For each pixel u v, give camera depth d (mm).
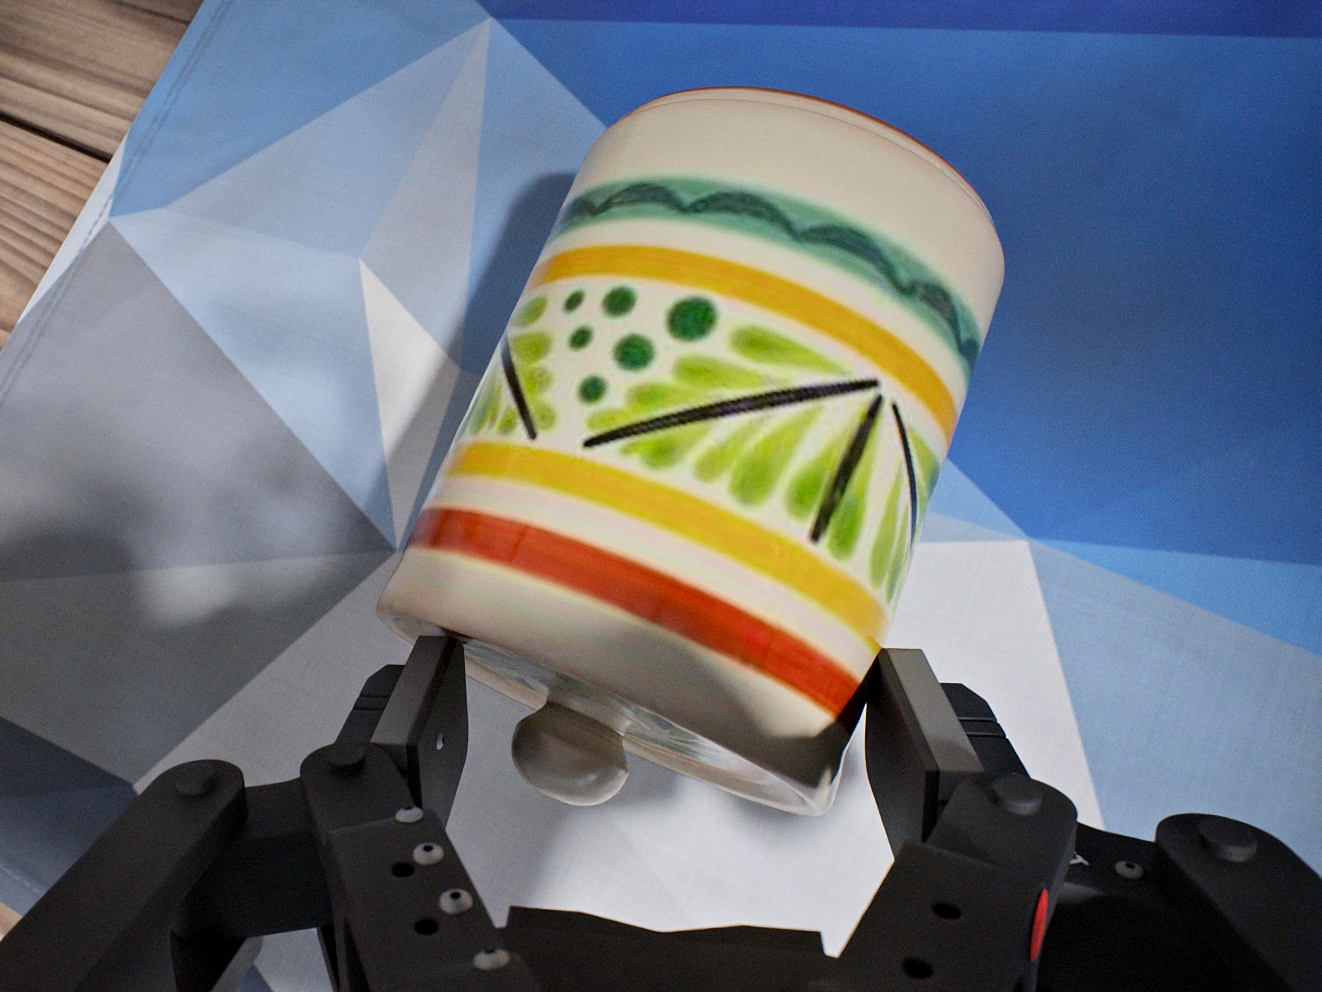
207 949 141
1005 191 229
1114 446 207
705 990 103
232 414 266
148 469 268
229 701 242
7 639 264
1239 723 187
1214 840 114
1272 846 115
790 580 150
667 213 167
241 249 282
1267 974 100
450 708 172
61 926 117
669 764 205
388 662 234
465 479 170
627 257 168
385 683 175
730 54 259
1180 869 113
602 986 104
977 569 207
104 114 316
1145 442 206
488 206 265
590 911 207
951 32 245
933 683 155
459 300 258
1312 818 180
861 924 101
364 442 253
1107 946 119
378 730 153
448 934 104
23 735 254
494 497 162
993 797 126
